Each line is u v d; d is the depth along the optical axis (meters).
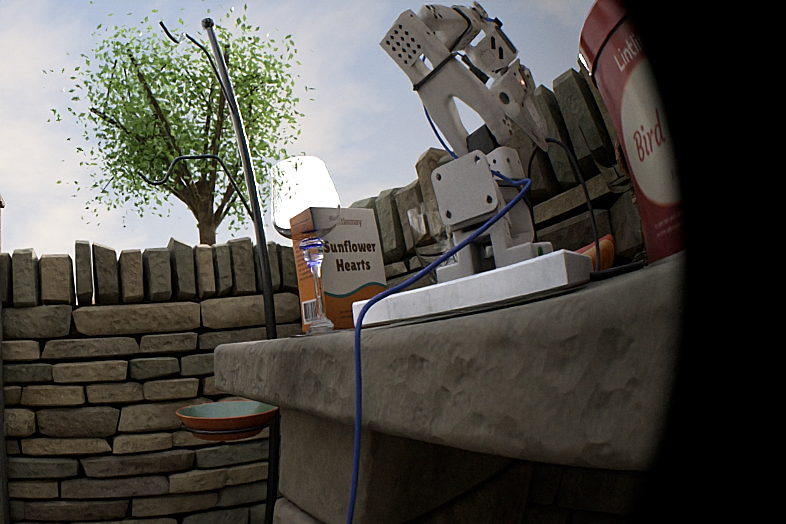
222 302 1.066
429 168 0.502
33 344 1.085
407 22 0.197
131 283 1.096
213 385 1.025
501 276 0.113
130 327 1.077
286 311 1.044
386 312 0.200
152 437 1.008
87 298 1.118
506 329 0.088
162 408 1.028
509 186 0.161
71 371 1.063
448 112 0.212
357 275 0.395
